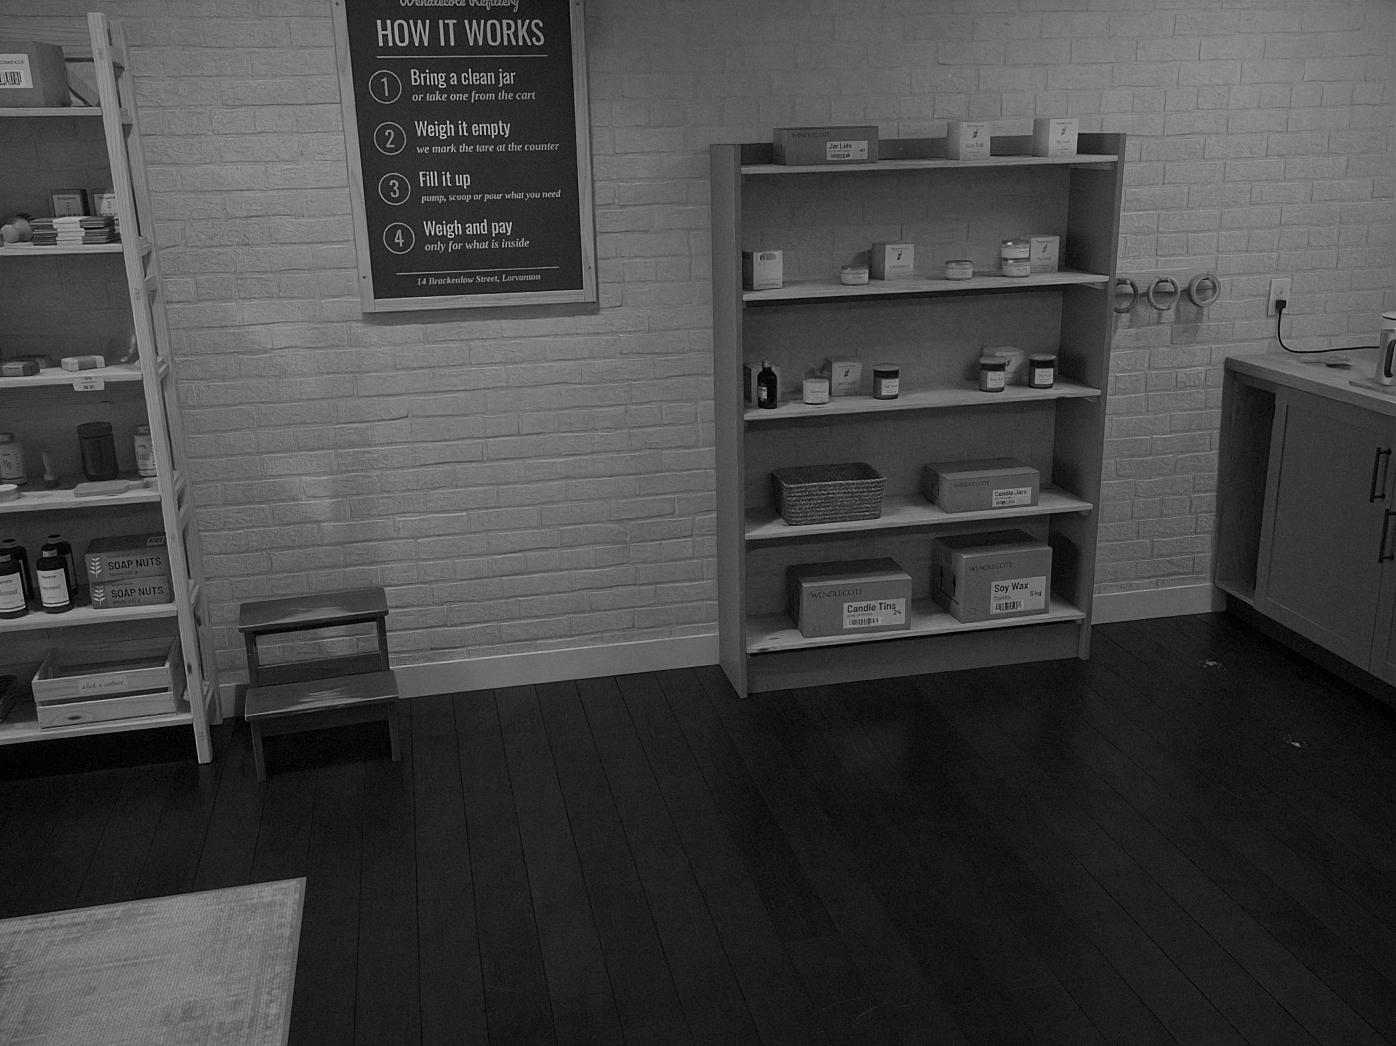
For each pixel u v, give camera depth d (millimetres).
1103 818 3343
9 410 3659
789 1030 2597
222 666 3984
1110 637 4477
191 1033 2628
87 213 3475
